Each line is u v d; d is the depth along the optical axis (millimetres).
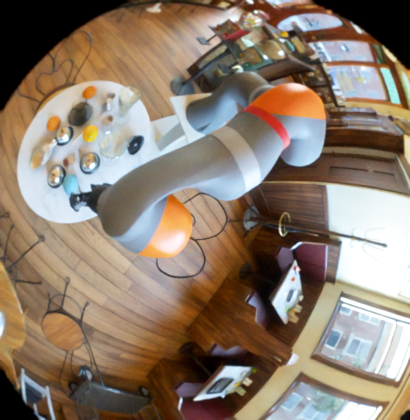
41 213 300
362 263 1544
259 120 210
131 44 500
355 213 1211
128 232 197
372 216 1061
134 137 465
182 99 629
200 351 2127
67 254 859
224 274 2098
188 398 1505
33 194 257
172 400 1163
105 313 1136
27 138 151
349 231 1419
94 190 277
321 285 2360
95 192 274
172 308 1648
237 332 1537
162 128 1153
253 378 1867
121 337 1261
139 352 1422
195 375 1710
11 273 403
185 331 1841
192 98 661
